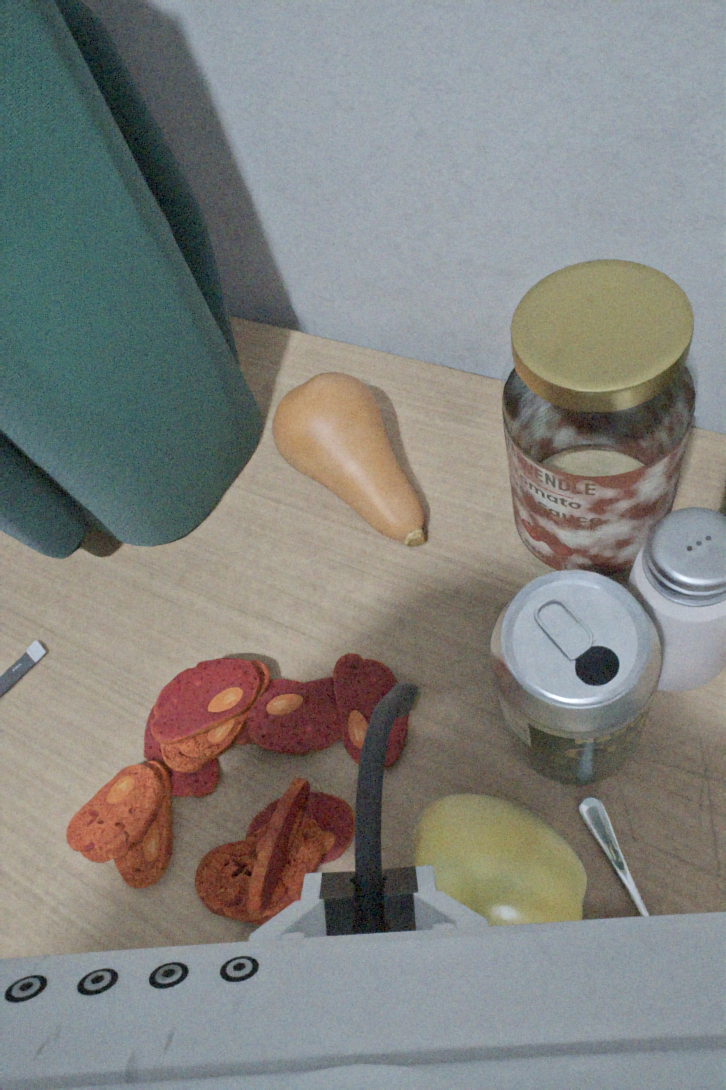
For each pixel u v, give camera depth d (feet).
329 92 1.291
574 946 0.529
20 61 0.953
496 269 1.460
